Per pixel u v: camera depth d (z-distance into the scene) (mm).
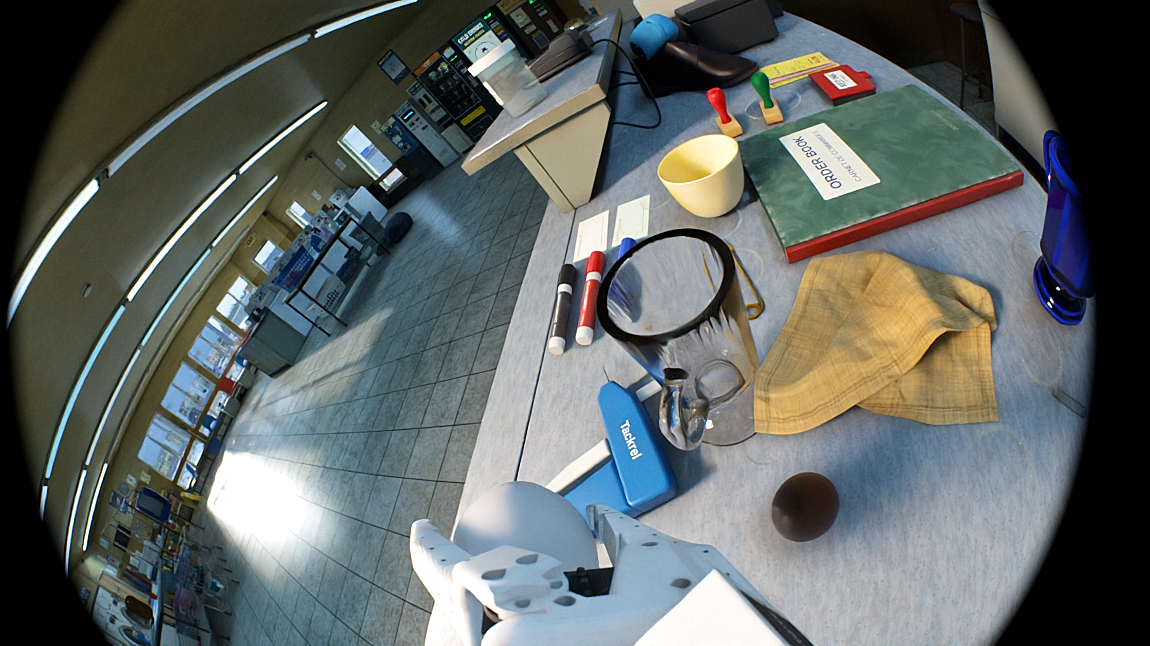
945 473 138
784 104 442
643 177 537
